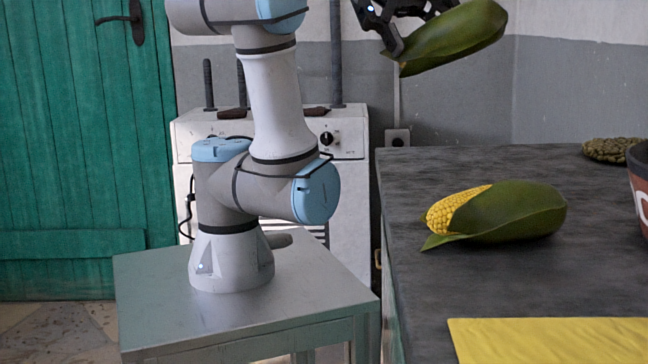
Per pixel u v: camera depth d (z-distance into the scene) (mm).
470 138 2115
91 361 1929
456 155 983
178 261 979
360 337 826
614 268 536
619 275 522
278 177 759
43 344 2044
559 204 580
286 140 752
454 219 555
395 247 601
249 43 703
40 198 2240
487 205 567
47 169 2210
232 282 855
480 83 2065
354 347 828
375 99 2095
